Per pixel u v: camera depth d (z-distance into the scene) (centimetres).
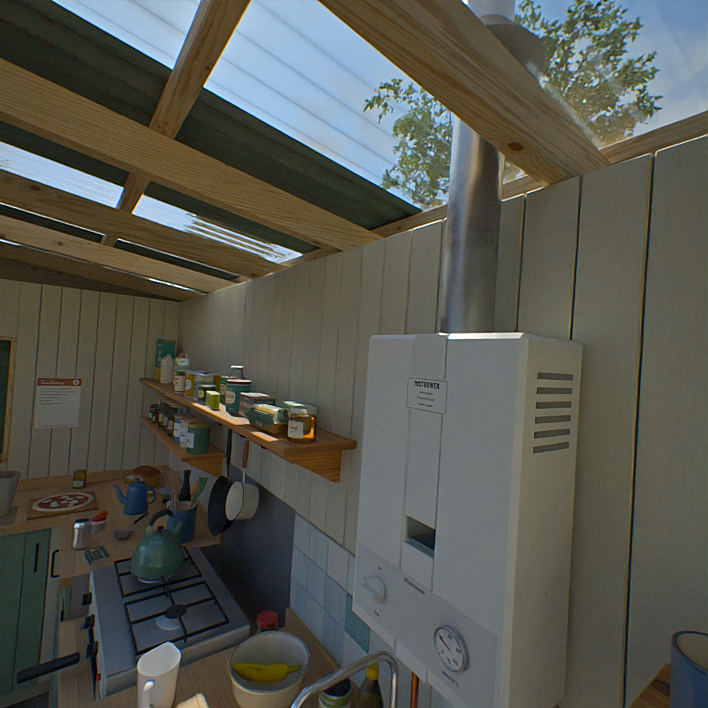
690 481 51.1
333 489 114.8
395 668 79.4
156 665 103.0
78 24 70.6
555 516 57.4
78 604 151.9
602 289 60.6
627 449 56.8
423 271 90.9
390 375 71.9
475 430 56.7
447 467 60.3
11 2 69.9
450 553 59.0
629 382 57.0
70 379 243.9
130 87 86.7
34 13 71.4
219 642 120.2
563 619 59.6
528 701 54.3
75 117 81.5
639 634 54.6
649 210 56.9
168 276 215.2
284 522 136.8
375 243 105.8
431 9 47.1
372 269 106.1
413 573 64.7
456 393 59.7
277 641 110.5
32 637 195.5
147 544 145.5
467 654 55.6
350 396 110.8
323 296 125.8
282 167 108.8
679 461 52.1
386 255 101.8
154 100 89.6
